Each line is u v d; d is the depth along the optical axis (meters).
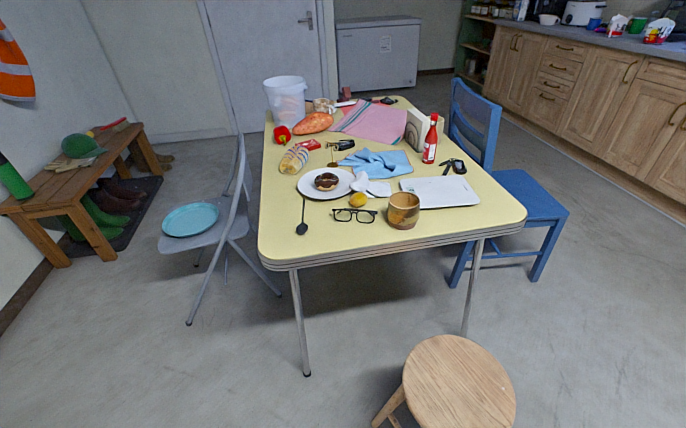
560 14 2.838
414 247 0.857
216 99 3.120
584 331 1.418
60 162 1.888
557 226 1.411
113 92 2.770
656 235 1.899
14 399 1.271
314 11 2.832
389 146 1.295
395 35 4.006
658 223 1.986
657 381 1.238
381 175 1.088
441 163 1.155
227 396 1.251
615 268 1.705
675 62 1.824
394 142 1.318
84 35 2.481
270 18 2.801
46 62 2.048
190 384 1.293
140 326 1.522
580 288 1.608
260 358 1.371
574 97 2.508
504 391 0.810
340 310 1.554
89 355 1.411
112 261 1.889
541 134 2.985
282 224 0.909
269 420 1.177
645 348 1.345
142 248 1.972
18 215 1.609
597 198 2.222
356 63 4.122
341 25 3.822
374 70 4.218
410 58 4.212
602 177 2.437
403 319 1.501
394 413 1.181
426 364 0.875
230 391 1.266
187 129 3.242
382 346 1.395
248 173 1.293
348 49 4.002
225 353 1.396
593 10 2.524
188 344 1.437
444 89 4.408
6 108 1.714
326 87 3.238
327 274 1.745
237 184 1.170
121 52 2.743
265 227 0.900
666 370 1.270
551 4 2.773
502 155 2.785
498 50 3.323
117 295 1.680
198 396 1.255
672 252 1.784
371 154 1.155
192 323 1.525
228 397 1.248
